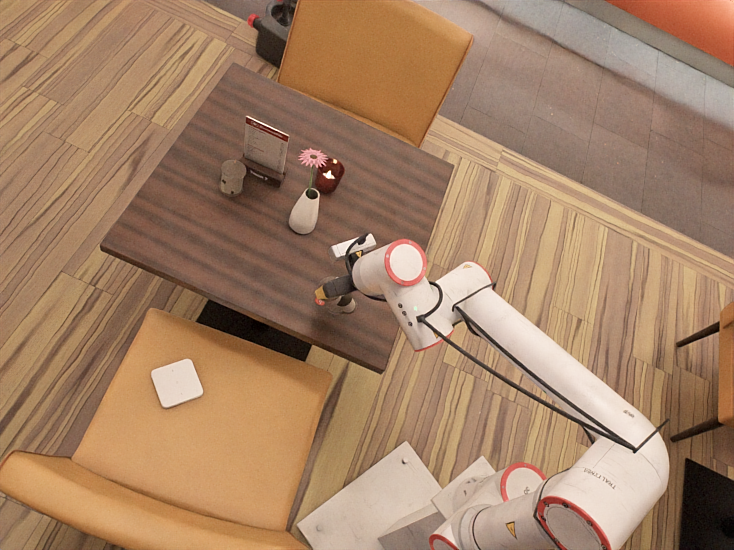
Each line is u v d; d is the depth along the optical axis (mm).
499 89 3221
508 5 3624
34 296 2033
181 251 1425
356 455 2072
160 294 2158
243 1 3009
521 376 2402
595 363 2531
